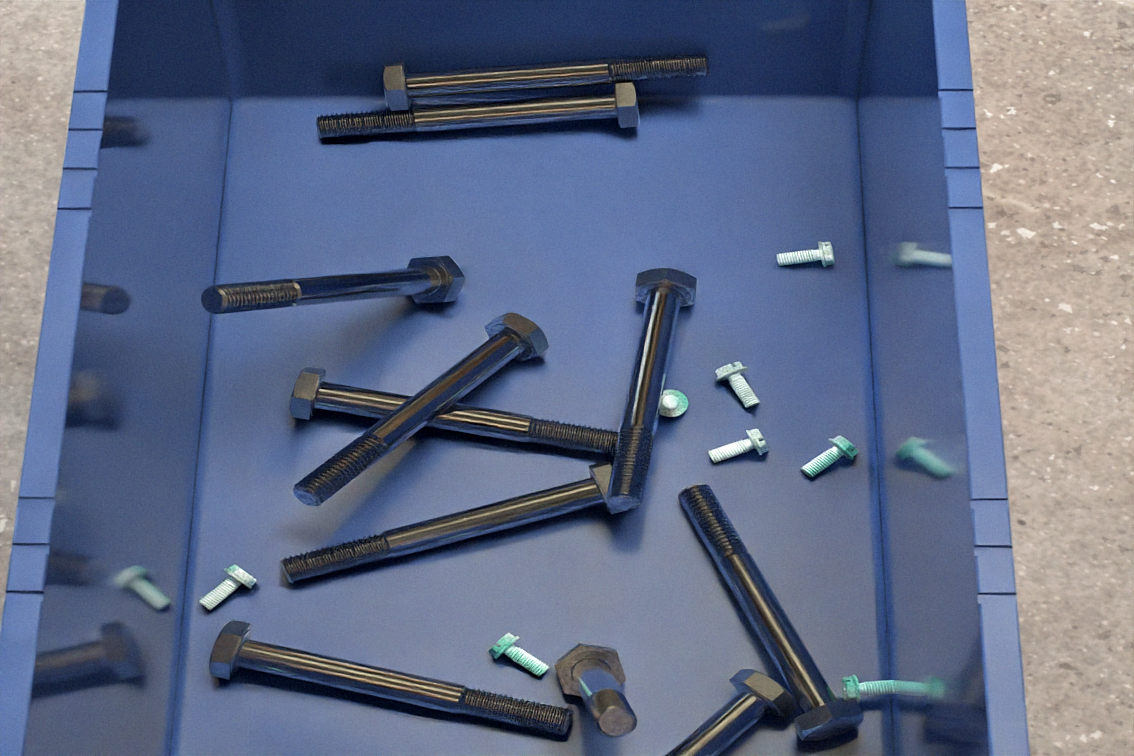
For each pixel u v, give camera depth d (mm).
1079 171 825
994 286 803
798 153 826
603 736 724
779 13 808
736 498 762
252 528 759
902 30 720
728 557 741
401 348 790
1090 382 785
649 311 778
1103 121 835
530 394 782
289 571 743
